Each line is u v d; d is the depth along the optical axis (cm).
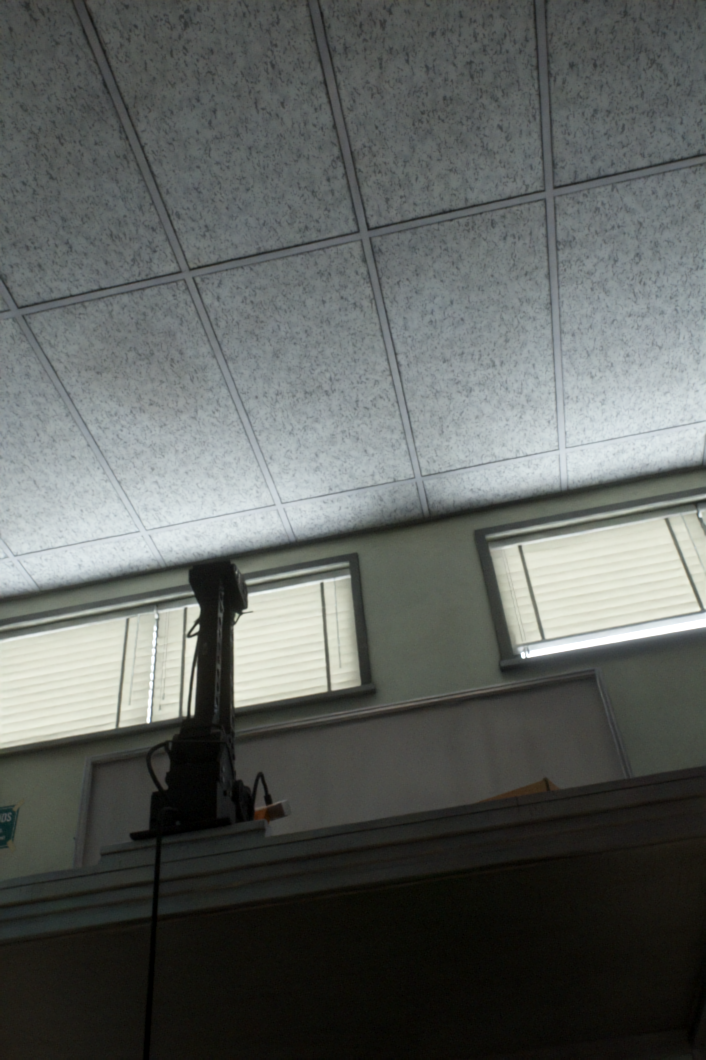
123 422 364.2
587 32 267.8
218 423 368.3
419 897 132.5
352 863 117.7
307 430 374.6
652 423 386.2
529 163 296.4
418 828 117.8
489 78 275.5
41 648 425.9
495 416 376.6
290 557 423.2
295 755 273.0
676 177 303.9
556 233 316.2
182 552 424.7
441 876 116.9
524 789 193.0
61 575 430.5
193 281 319.2
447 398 367.5
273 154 287.9
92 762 284.4
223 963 147.7
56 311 324.2
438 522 419.0
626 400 375.5
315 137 284.9
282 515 410.7
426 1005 174.8
